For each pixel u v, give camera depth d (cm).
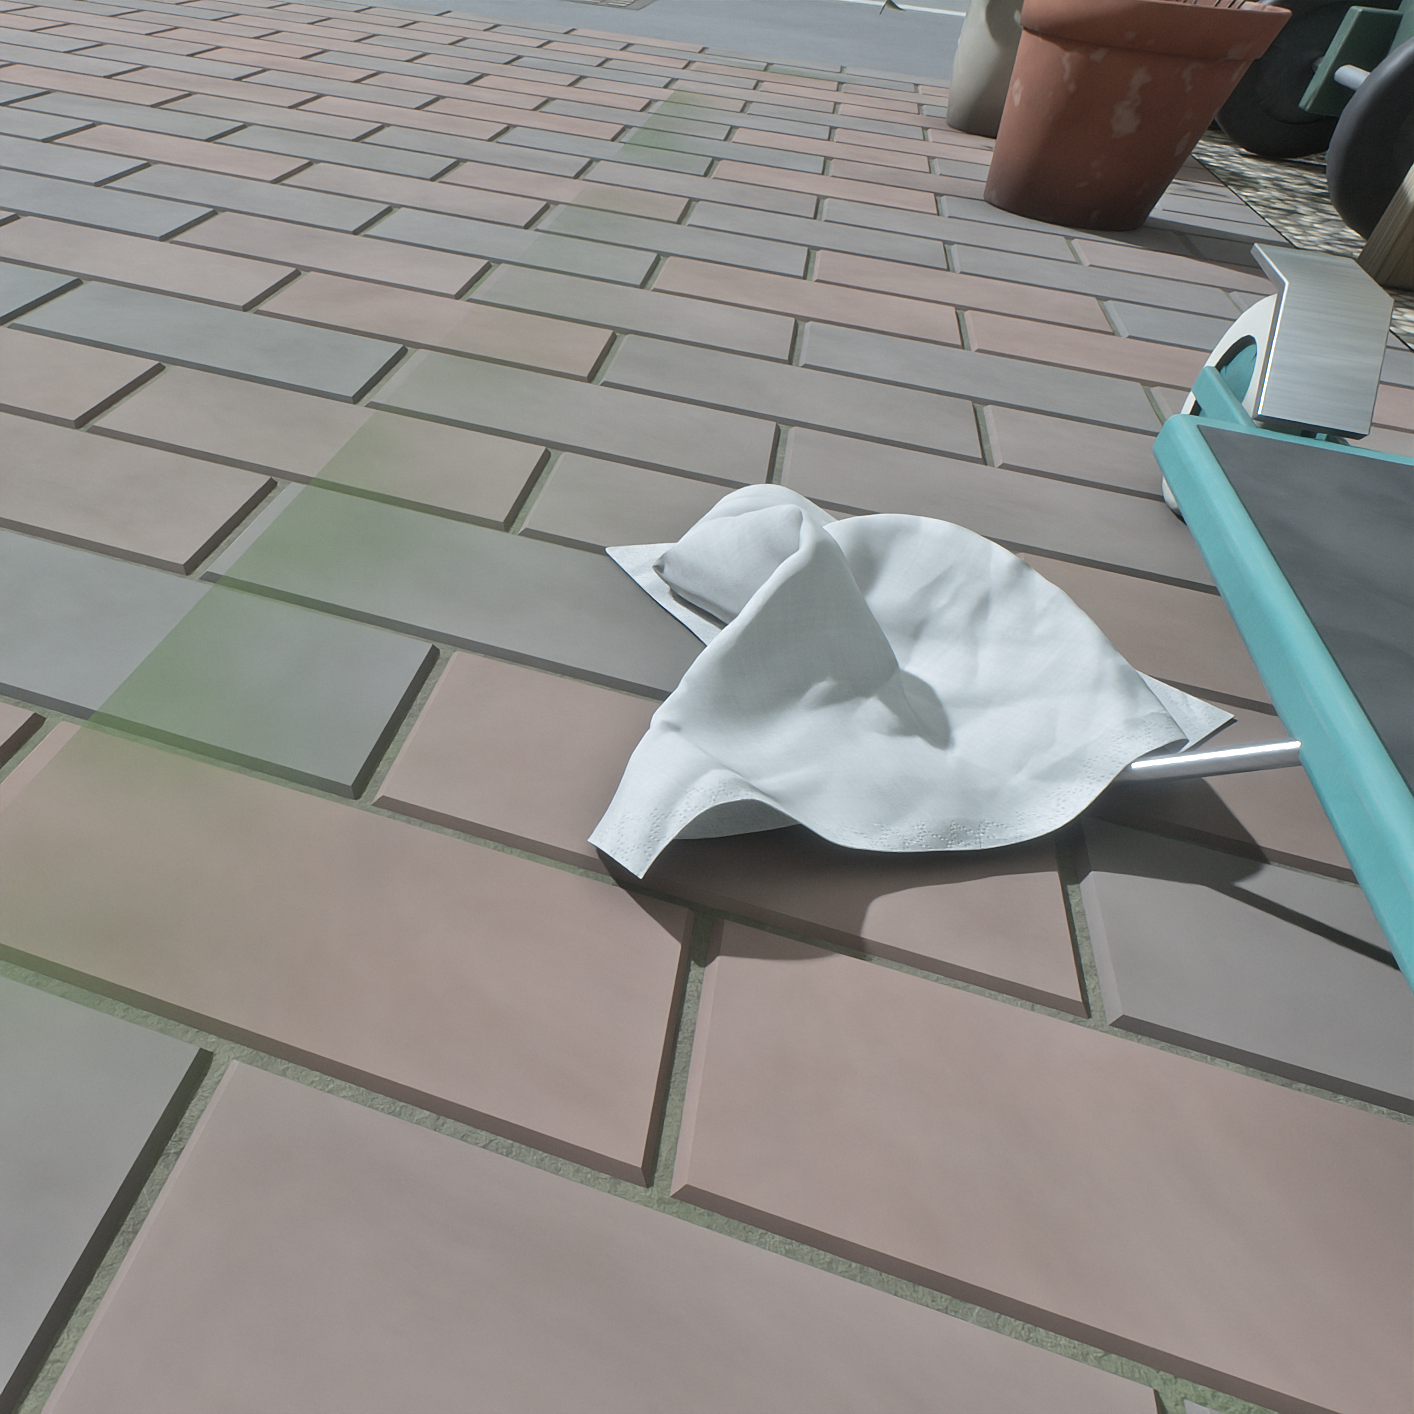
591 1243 26.3
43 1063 28.8
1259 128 150.6
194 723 39.9
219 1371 23.5
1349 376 50.9
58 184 92.9
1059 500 60.7
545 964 32.7
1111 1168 29.0
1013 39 139.9
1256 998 34.0
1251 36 99.8
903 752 40.1
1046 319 86.3
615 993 32.1
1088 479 63.2
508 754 40.0
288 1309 24.6
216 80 133.7
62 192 91.1
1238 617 40.6
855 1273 26.6
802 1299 25.7
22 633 43.3
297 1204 26.4
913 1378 24.5
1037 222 111.5
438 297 78.5
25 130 106.5
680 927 34.3
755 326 79.3
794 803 37.6
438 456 58.6
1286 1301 26.6
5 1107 27.7
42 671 41.6
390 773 39.0
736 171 118.3
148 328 69.3
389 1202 26.7
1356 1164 29.7
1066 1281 26.5
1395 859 29.2
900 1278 26.6
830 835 36.2
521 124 128.3
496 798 38.2
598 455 60.8
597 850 36.6
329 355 68.3
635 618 47.8
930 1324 25.5
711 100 151.7
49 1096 28.1
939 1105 30.0
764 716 40.7
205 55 146.4
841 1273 26.6
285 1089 28.8
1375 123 108.6
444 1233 26.2
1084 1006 33.4
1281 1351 25.7
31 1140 27.1
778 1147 28.7
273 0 195.1
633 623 47.5
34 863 34.1
